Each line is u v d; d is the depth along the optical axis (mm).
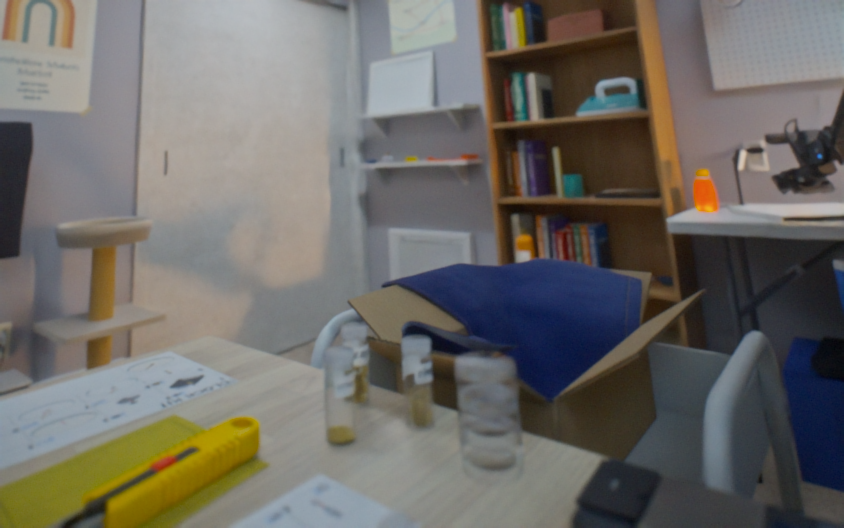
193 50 2747
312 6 3475
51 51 2241
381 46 3535
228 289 2669
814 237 1551
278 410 487
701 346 2111
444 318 705
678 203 2204
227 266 2686
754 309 1960
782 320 2044
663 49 2431
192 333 2498
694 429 630
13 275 2016
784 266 2060
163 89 2593
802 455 1611
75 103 2276
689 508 303
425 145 3210
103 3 2435
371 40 3600
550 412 486
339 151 3439
